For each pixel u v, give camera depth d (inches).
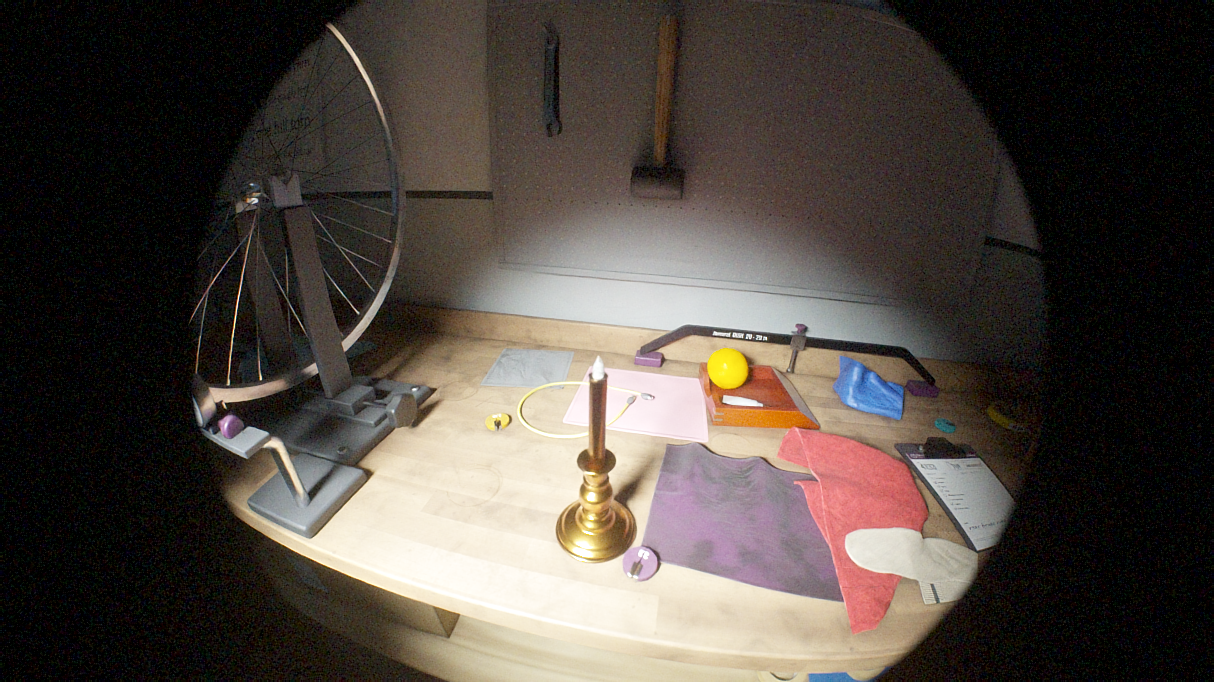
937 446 23.02
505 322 35.75
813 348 31.71
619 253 31.41
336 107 30.49
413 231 34.38
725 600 14.60
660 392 29.13
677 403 27.84
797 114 25.04
